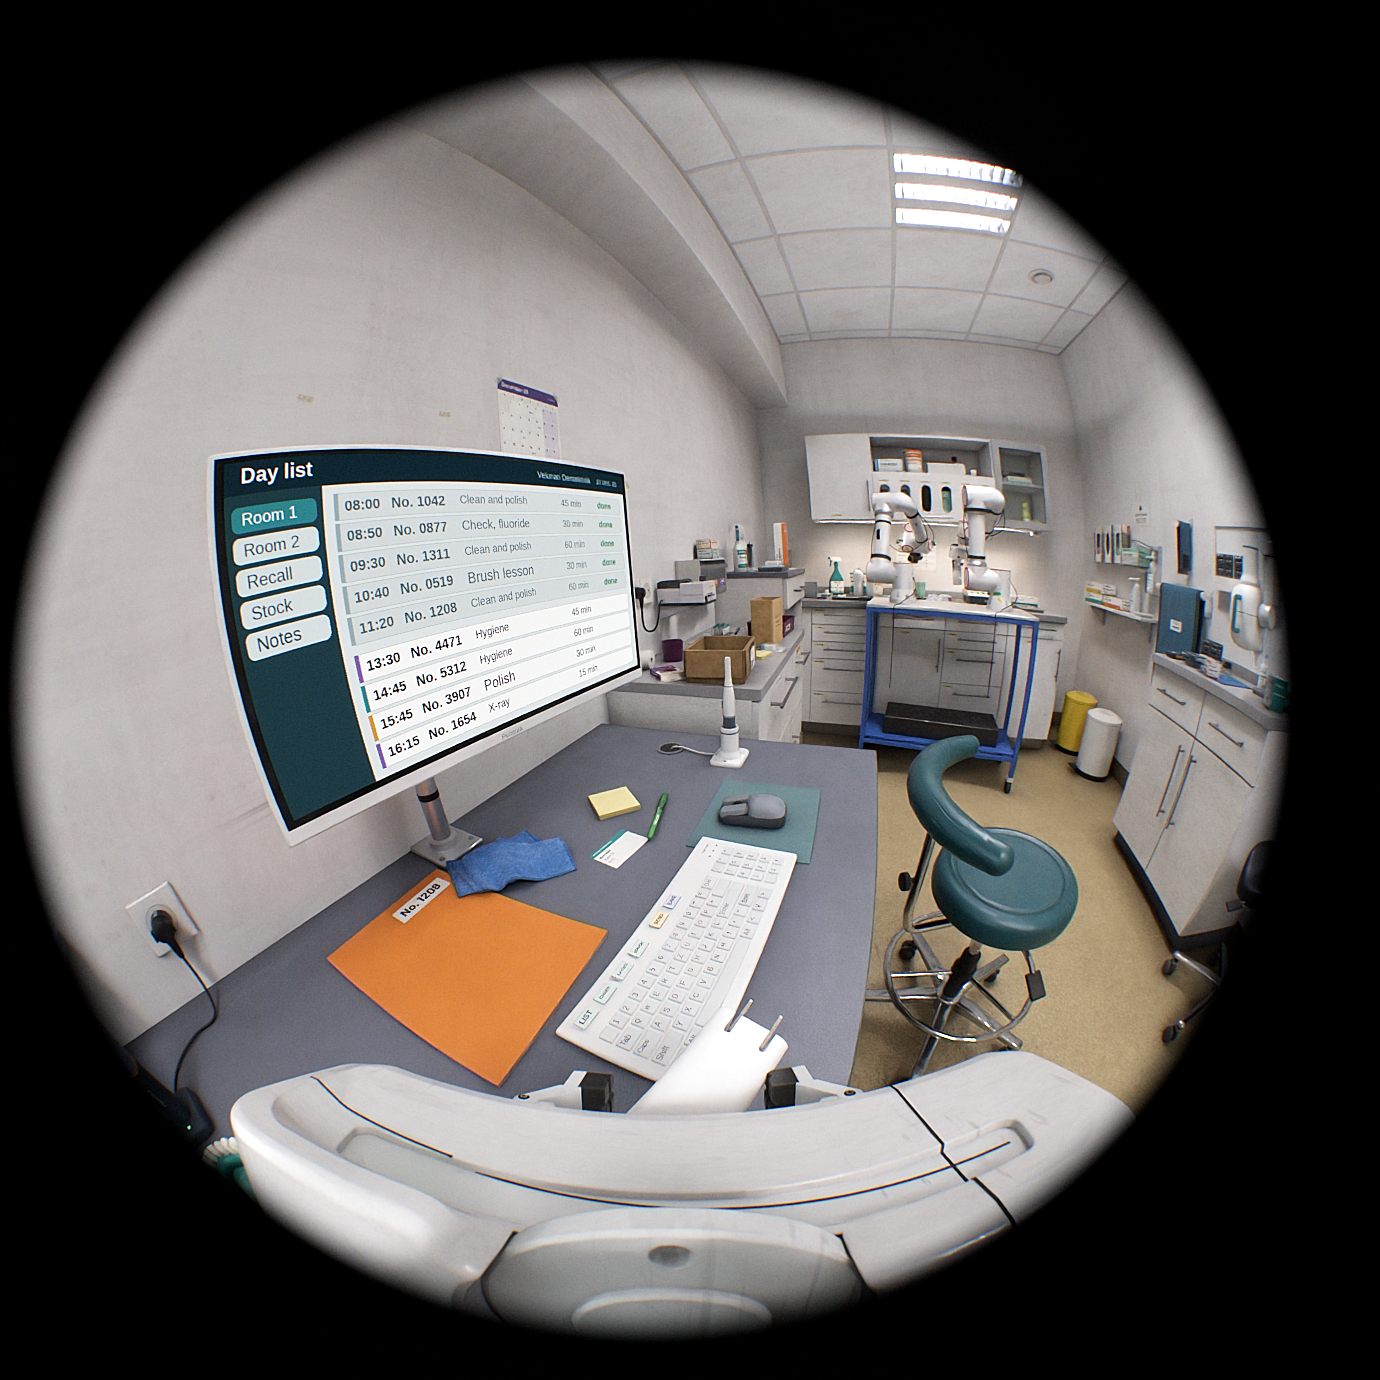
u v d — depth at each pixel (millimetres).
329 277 318
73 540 133
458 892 537
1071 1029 553
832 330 2119
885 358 2145
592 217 730
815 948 419
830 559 2739
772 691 1170
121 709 229
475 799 793
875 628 2318
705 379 1775
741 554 1900
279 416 357
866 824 631
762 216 1057
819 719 2716
